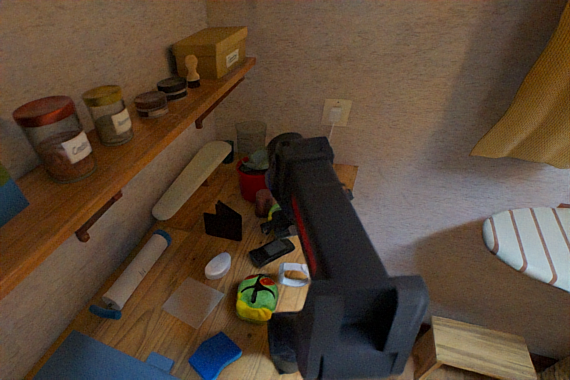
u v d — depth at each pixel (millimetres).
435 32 741
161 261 846
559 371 1152
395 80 843
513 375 1079
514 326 1252
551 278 679
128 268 768
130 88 720
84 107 616
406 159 976
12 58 472
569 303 1080
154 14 728
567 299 1072
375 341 255
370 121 944
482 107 803
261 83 1006
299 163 349
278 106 1035
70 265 695
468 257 1124
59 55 540
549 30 662
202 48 735
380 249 1271
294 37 875
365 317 258
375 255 248
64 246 664
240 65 842
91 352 667
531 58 703
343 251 254
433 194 1017
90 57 598
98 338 696
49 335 693
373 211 1160
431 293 1319
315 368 260
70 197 463
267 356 617
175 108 672
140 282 801
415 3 721
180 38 845
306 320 254
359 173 1078
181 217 949
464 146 882
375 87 875
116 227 808
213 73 770
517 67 723
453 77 786
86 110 623
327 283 230
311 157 347
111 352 662
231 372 604
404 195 1063
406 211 1102
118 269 845
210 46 723
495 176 902
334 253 254
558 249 724
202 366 592
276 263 789
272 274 765
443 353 1162
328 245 261
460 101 814
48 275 646
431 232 1117
